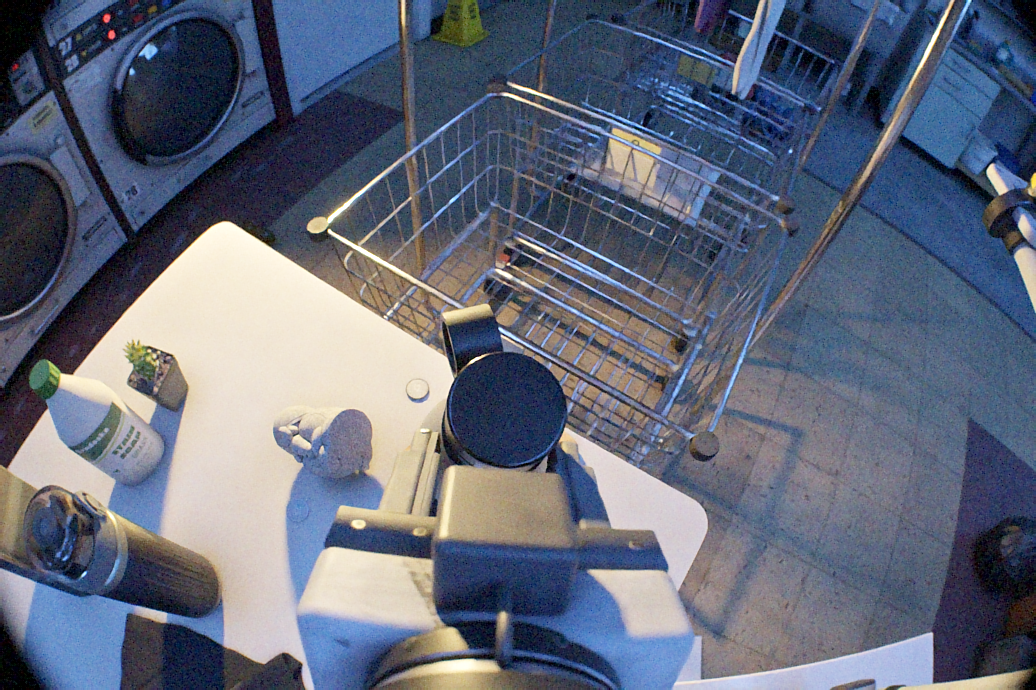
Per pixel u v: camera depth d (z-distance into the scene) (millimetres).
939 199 2433
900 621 1213
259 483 487
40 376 304
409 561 128
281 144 2040
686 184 1395
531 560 108
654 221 1361
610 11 3056
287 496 484
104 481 454
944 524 1390
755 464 1475
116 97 1206
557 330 1654
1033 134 2194
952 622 1195
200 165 1794
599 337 1655
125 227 1593
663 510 515
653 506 517
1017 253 185
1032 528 1111
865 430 1565
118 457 412
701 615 1235
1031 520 1143
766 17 764
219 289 604
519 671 91
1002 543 1176
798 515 1397
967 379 1735
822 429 1554
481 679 84
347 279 1686
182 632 388
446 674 85
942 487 1466
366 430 500
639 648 109
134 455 433
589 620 114
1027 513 1412
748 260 1506
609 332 1490
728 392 761
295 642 409
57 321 1427
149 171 1566
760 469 1467
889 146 502
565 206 1944
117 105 1223
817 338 1745
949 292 1999
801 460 1492
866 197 2269
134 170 1494
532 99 2321
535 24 2810
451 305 800
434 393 560
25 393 1304
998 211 188
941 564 1311
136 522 439
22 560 278
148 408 509
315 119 2145
